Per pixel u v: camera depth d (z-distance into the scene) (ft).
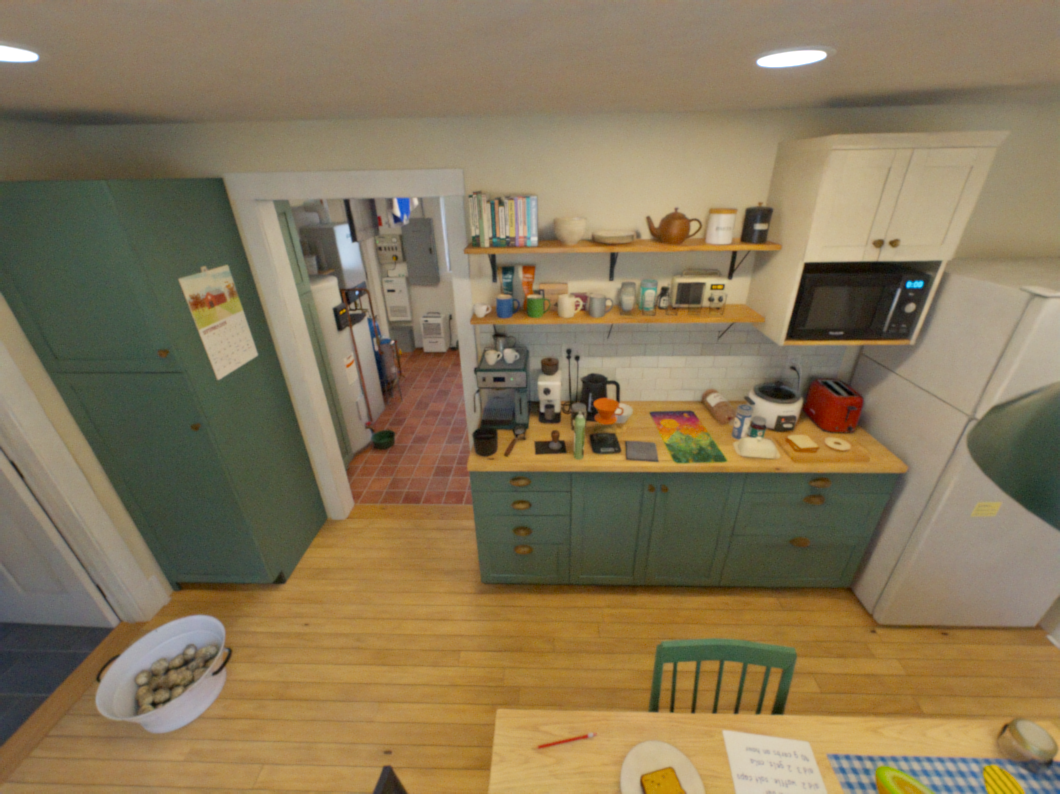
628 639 7.060
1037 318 4.745
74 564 6.750
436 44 2.737
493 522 7.031
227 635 7.243
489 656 6.851
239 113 5.466
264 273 7.196
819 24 2.496
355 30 2.445
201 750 5.790
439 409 14.093
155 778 5.527
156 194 5.497
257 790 5.401
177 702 5.733
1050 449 1.252
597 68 3.455
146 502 7.010
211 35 2.483
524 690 6.391
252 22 2.289
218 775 5.544
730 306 7.121
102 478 6.776
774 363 7.694
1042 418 1.333
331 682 6.541
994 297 5.199
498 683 6.485
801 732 3.757
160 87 3.846
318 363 9.595
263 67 3.222
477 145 6.318
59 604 7.167
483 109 5.527
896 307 5.870
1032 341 4.842
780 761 3.573
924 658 6.706
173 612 7.645
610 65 3.365
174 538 7.362
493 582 7.673
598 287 7.202
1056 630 6.864
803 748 3.650
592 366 7.823
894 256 5.534
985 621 6.948
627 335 7.538
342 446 10.689
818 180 5.265
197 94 4.195
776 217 6.246
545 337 7.599
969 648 6.833
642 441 6.909
